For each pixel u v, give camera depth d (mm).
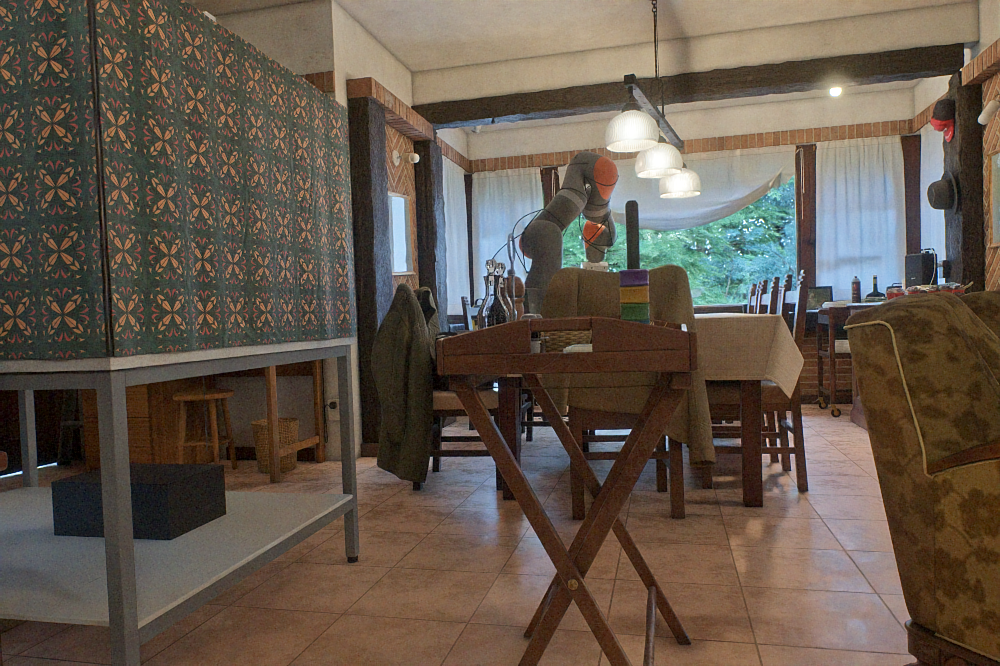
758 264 12804
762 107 5644
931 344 1367
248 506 2185
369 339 4091
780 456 3701
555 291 2638
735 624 1751
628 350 1091
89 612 1403
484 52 4789
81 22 1259
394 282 4651
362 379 4106
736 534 2449
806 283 2961
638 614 1830
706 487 3088
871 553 2214
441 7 4074
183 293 1461
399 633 1770
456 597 1985
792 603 1863
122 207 1314
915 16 4333
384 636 1756
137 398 3653
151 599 1459
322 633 1786
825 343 5585
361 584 2110
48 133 1279
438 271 5147
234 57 1675
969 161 4244
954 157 4328
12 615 1411
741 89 4551
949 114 4311
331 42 3915
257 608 1959
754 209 14688
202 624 1867
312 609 1939
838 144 5534
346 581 2139
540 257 2937
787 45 4514
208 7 3966
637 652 1625
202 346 1535
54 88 1274
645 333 1082
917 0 4215
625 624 1774
